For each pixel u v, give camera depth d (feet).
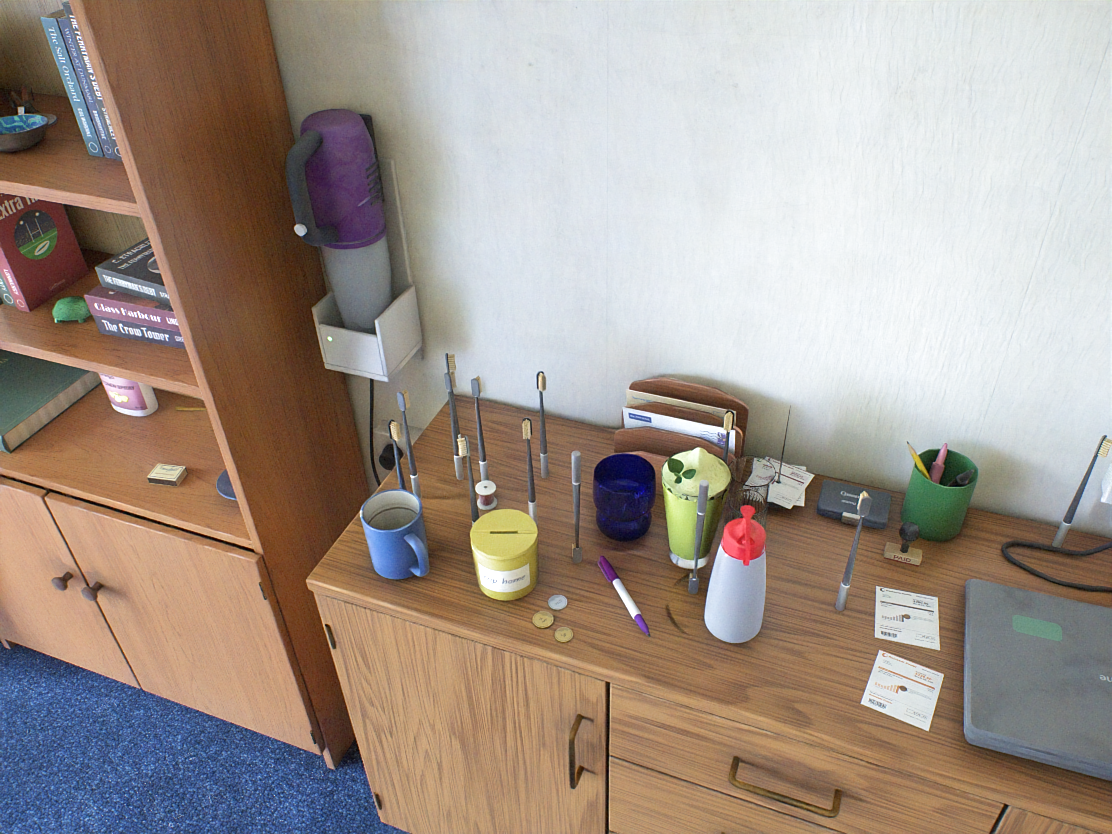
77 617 6.050
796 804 3.449
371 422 5.274
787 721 3.385
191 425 5.619
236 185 4.065
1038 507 4.154
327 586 3.967
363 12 3.925
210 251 3.996
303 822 5.864
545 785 4.306
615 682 3.599
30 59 4.660
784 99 3.499
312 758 6.217
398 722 4.470
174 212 3.751
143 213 3.655
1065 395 3.790
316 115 4.048
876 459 4.321
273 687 5.602
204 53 3.726
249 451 4.549
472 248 4.454
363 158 4.059
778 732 3.408
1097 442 3.862
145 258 4.544
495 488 4.271
